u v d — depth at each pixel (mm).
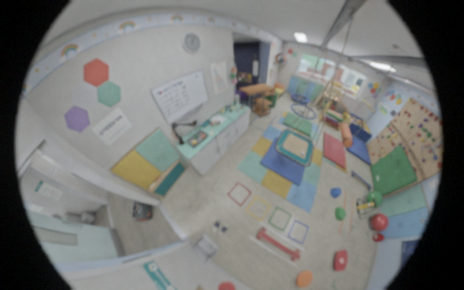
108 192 1634
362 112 2265
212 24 937
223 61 1541
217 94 1897
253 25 1435
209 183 1902
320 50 2206
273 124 2926
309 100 3652
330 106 3171
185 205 1618
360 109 2288
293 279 607
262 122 3014
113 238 847
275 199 1587
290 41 2719
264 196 1652
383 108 1221
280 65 3824
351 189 1312
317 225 1113
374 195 792
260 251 1042
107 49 336
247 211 1509
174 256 655
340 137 2367
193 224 1392
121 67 542
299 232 1125
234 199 1670
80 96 322
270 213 1438
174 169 1774
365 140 2006
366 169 1462
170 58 895
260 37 1838
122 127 831
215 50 1284
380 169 1037
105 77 458
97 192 1279
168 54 846
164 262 492
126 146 954
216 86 1762
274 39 2357
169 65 941
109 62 421
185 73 1172
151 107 1048
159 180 1521
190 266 648
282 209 1448
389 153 841
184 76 1178
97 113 534
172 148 1599
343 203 1197
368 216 770
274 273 753
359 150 1825
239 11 822
